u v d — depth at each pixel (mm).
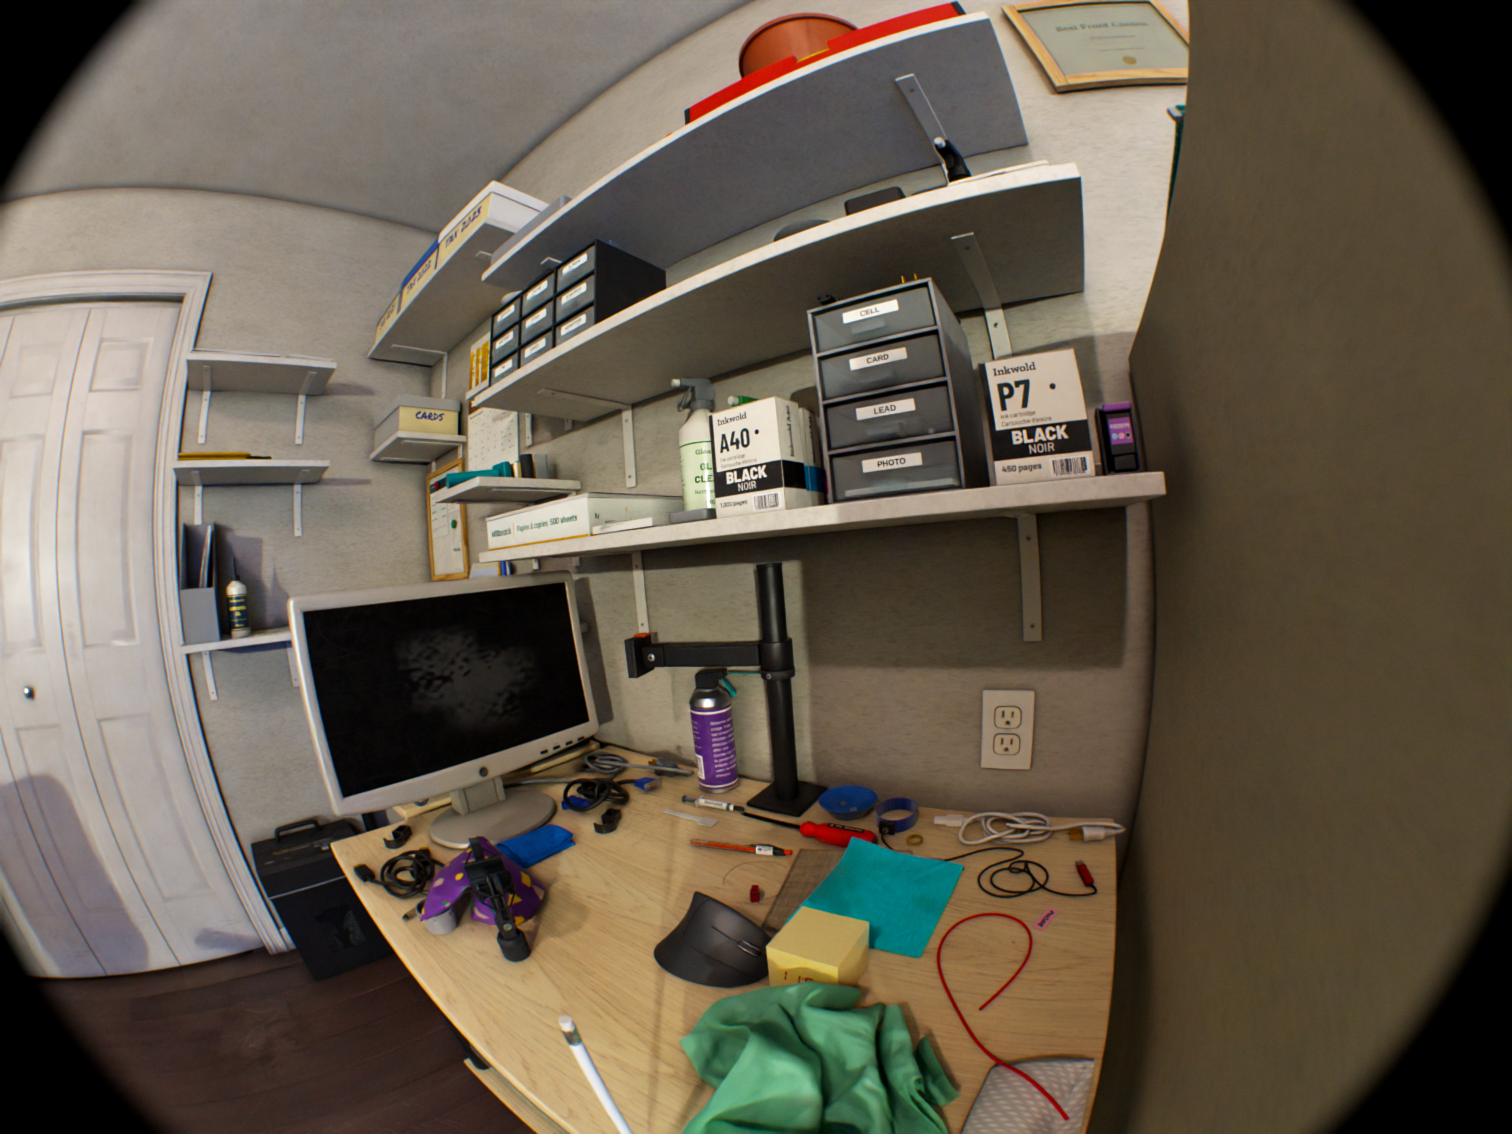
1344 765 79
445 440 1286
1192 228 170
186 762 759
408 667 608
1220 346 189
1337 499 97
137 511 703
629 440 944
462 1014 279
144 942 384
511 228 889
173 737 740
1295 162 56
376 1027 667
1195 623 309
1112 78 376
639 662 768
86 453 529
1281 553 151
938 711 657
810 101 464
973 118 467
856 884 489
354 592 558
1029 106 481
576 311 669
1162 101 355
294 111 614
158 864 565
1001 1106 158
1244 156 85
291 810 999
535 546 707
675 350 699
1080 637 547
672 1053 268
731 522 511
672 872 548
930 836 569
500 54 749
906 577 675
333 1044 544
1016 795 593
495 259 782
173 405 763
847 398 465
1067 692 557
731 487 521
